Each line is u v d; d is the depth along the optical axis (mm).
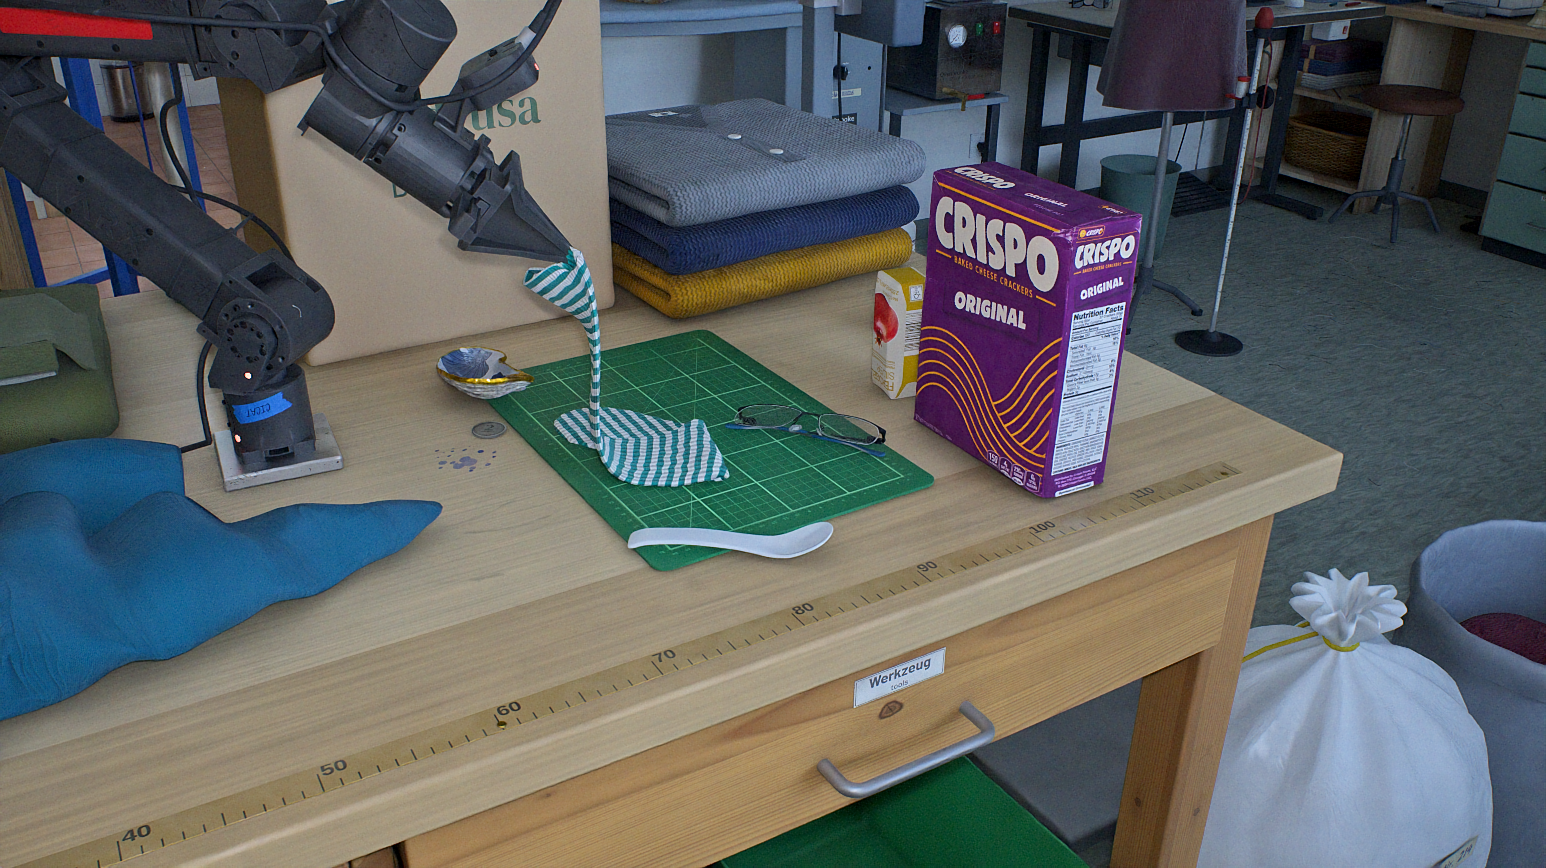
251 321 897
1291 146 4935
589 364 1151
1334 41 4840
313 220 1101
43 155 889
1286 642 1385
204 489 948
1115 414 1072
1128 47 3266
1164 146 3512
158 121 1243
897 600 822
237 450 967
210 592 751
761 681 768
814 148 1323
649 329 1236
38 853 619
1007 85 4309
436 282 1181
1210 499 943
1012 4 4185
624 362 1155
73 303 1172
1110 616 952
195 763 679
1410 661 1395
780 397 1090
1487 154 4692
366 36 790
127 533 788
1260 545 1055
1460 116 4748
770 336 1221
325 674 749
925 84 3486
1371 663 1349
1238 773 1332
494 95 833
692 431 994
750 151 1304
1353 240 4402
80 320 1105
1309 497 1009
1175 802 1155
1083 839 1788
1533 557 1826
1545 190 4031
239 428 952
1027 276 890
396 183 860
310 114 821
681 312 1240
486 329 1225
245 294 900
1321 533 2636
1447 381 3333
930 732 894
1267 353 3493
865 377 1137
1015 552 875
